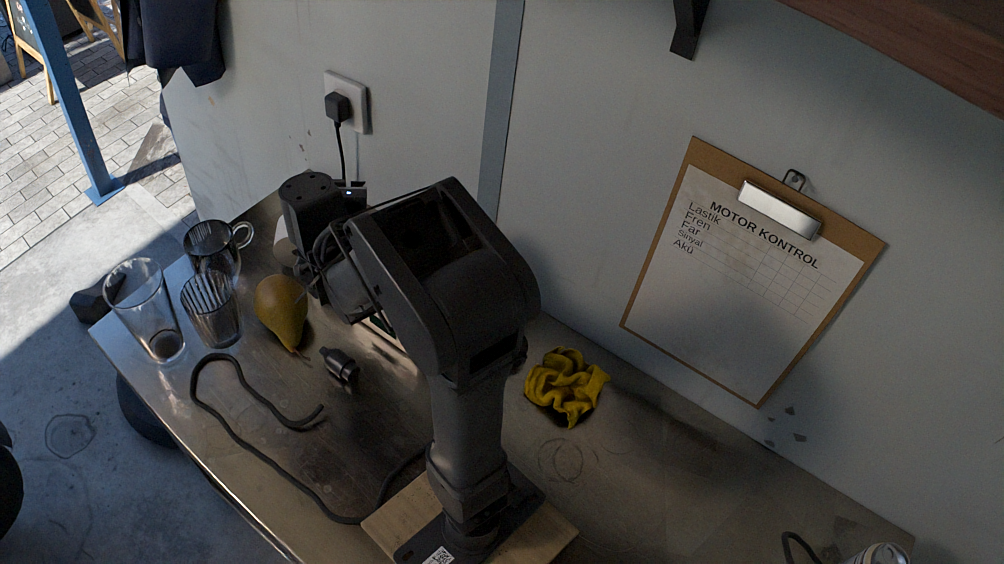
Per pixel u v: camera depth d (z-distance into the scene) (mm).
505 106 719
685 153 609
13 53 2747
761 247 607
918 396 581
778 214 562
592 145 679
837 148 498
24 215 1906
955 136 413
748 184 565
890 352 578
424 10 701
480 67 706
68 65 1606
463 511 557
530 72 667
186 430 725
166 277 888
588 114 656
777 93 506
